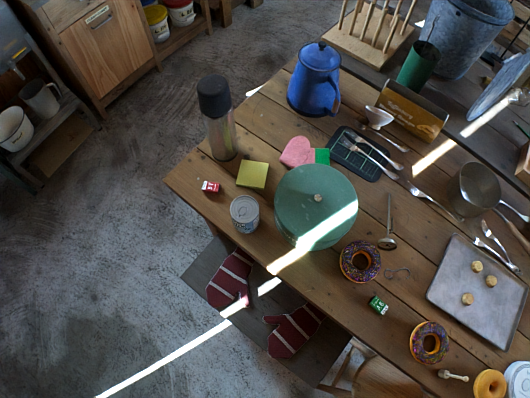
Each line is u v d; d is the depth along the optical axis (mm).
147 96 1883
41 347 1283
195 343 1329
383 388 878
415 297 692
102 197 1605
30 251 1476
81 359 1275
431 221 768
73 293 1399
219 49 2052
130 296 1404
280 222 682
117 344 1313
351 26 1029
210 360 1301
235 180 809
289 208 685
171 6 1752
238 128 873
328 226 670
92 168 1676
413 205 785
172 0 1769
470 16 742
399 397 864
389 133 877
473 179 805
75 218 1555
